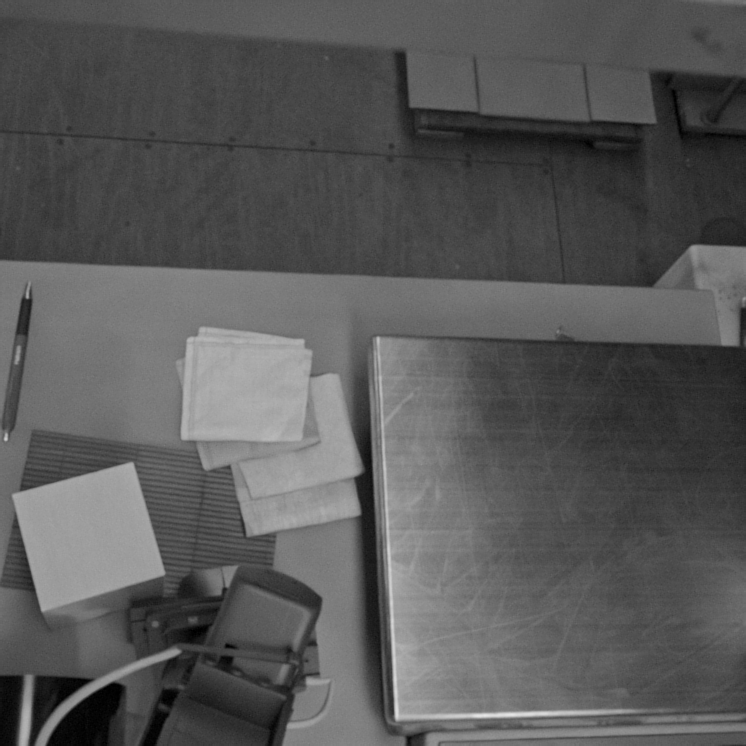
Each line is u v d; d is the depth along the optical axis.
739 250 1.580
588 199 2.195
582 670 0.823
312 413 0.942
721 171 2.277
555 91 2.087
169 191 2.041
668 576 0.861
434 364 0.889
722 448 0.908
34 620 0.854
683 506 0.884
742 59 0.295
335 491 0.926
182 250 2.004
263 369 0.949
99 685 0.624
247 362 0.950
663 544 0.869
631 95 2.115
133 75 2.113
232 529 0.901
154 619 0.791
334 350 0.977
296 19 0.273
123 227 1.999
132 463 0.818
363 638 0.893
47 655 0.847
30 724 0.701
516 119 2.060
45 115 2.051
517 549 0.847
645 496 0.881
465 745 0.817
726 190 2.262
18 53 2.086
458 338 0.902
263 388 0.940
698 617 0.853
